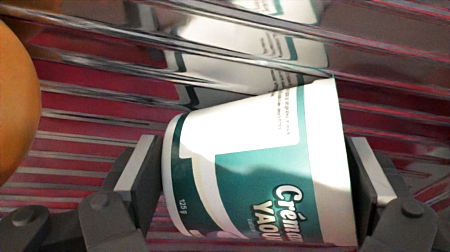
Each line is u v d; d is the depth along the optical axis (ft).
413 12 0.456
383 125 0.668
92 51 0.474
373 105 0.615
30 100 0.358
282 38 0.480
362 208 0.403
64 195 0.793
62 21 0.429
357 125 0.661
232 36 0.471
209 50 0.481
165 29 0.454
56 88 0.518
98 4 0.420
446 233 0.347
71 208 0.848
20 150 0.363
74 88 0.524
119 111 0.577
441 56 0.529
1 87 0.323
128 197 0.393
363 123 0.657
